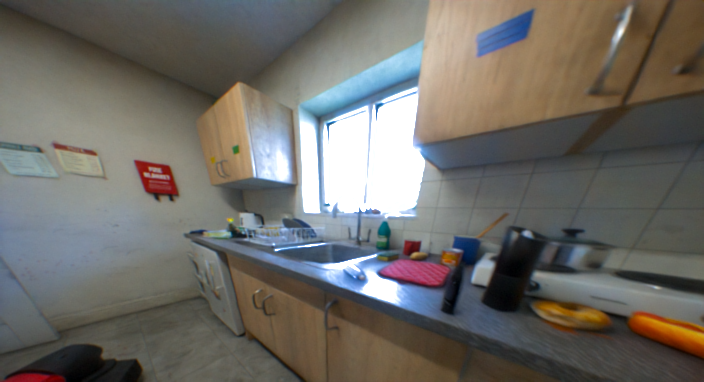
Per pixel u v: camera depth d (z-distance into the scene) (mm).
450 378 377
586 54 331
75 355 755
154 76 1304
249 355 1117
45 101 1040
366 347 511
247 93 989
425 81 482
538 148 524
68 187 1162
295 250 941
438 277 502
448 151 574
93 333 1259
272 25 956
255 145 1082
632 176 507
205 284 1399
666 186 481
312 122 1259
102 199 1271
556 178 591
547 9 342
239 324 1235
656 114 345
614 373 215
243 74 1305
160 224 1519
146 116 1322
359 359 546
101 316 1393
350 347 556
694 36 273
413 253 739
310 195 1403
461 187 752
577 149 522
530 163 617
